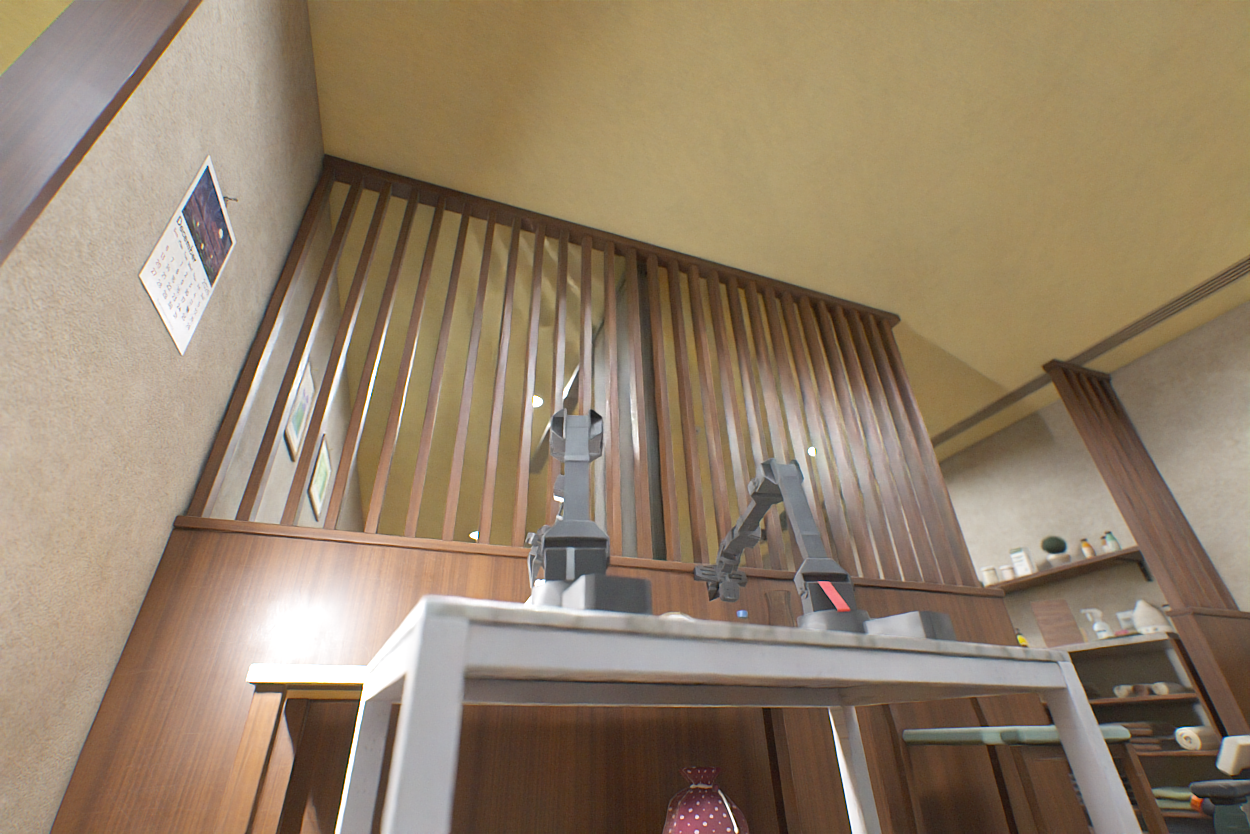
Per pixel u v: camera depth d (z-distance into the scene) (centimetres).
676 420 390.8
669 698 98.7
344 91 190.8
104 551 107.4
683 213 238.2
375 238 200.6
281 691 91.4
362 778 73.2
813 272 269.6
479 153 212.0
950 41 180.9
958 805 170.7
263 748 87.2
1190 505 303.0
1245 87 195.1
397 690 63.3
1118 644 283.1
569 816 133.8
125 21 96.4
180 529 134.6
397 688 61.2
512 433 402.4
